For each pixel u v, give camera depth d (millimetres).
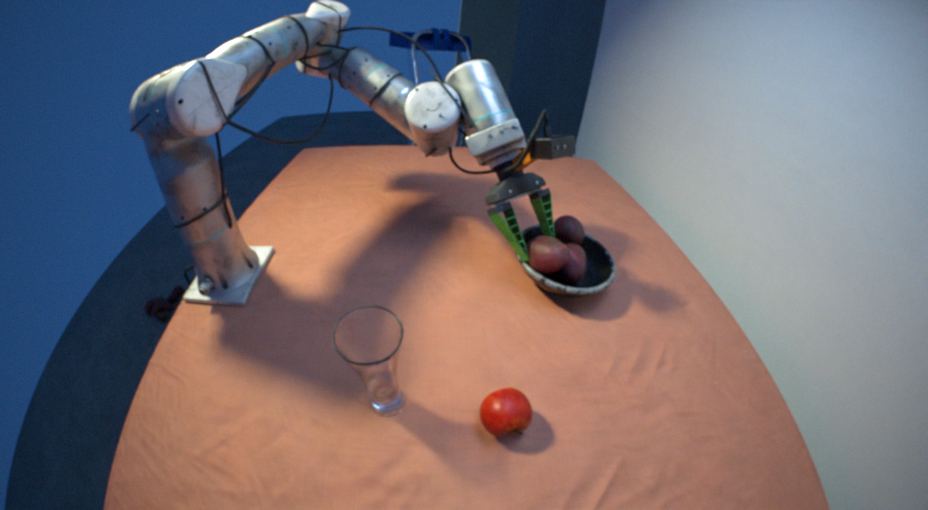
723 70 594
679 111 831
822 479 233
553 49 3077
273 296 504
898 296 162
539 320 536
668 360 478
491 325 518
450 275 605
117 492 134
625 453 345
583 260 556
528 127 4207
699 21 618
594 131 1448
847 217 299
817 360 359
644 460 334
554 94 3187
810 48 282
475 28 6161
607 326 536
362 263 605
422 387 414
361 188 856
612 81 1220
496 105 486
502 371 449
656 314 570
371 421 362
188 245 395
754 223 584
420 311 526
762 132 515
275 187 834
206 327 418
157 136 274
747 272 610
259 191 2449
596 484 312
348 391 391
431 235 704
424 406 391
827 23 199
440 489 303
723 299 696
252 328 441
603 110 1337
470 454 344
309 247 626
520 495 303
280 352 418
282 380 382
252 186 2523
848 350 277
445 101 480
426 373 433
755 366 458
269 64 376
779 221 500
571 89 2745
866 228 249
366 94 572
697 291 641
